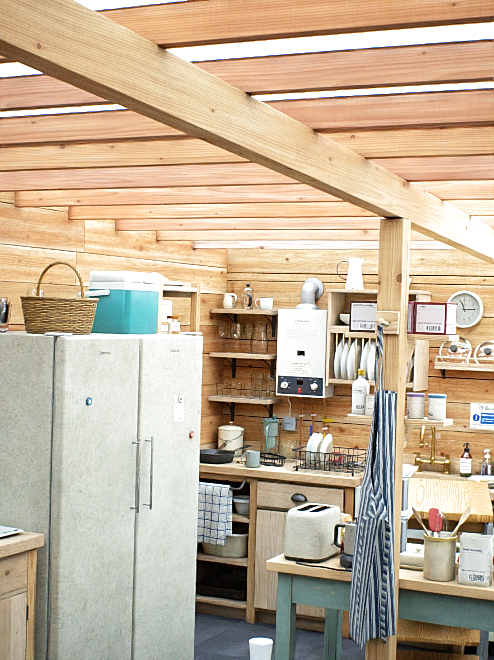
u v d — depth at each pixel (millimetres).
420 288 6855
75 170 4698
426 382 6796
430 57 2664
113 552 5061
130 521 5185
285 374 7055
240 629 6548
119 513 5097
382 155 3650
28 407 4759
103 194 5164
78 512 4800
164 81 2506
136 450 5251
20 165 4273
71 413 4731
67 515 4727
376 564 3990
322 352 6948
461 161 3991
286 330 7053
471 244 4930
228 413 7417
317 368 6962
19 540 4518
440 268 6802
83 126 3618
